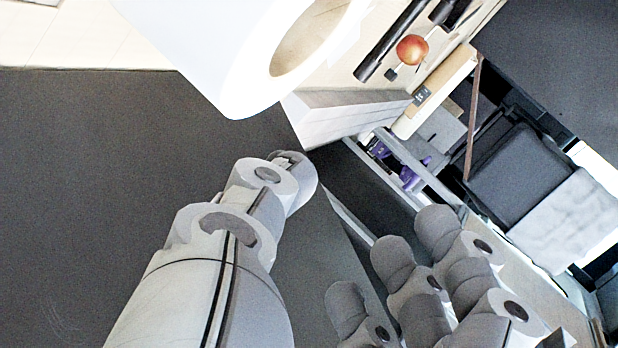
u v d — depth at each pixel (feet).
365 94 4.218
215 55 1.067
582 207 10.401
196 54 1.098
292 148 2.205
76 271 1.080
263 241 0.409
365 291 2.209
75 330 1.024
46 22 1.158
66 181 1.156
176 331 0.280
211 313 0.291
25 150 1.103
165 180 1.433
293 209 0.544
